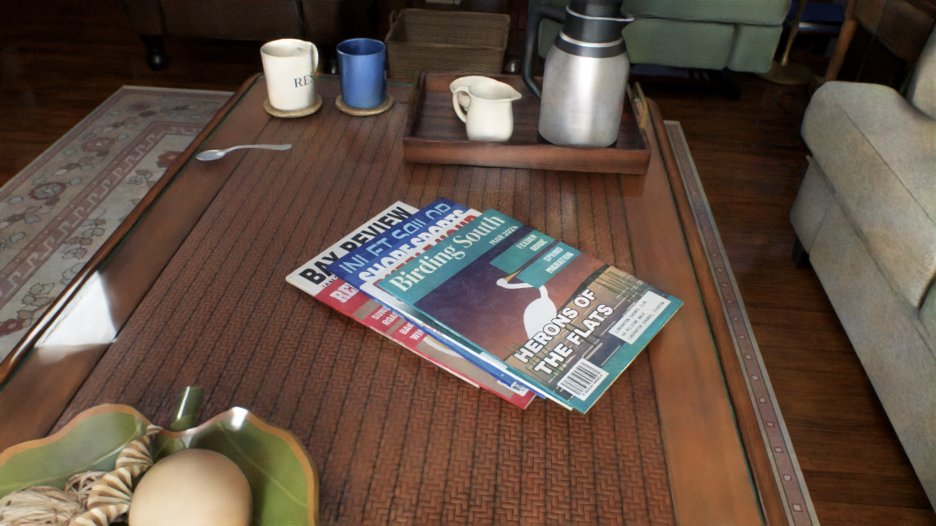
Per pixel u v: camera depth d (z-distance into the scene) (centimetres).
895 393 115.4
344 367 69.0
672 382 68.3
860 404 133.4
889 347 118.3
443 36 262.0
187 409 57.2
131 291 76.7
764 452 61.2
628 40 226.3
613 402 66.4
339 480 58.5
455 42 262.9
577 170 99.8
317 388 66.6
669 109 239.5
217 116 110.8
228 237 86.0
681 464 60.5
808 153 216.7
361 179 98.1
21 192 183.7
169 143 207.7
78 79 245.3
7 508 45.0
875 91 140.6
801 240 158.0
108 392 65.3
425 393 66.6
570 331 69.0
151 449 55.1
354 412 64.4
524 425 63.8
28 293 151.0
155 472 46.5
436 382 67.8
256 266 81.5
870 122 129.9
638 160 98.2
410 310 71.4
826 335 149.0
